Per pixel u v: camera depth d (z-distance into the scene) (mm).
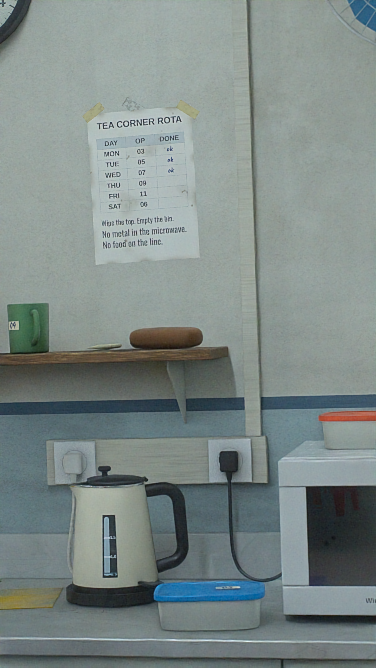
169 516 2880
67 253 2912
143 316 2883
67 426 2919
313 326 2816
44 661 2384
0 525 2951
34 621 2495
